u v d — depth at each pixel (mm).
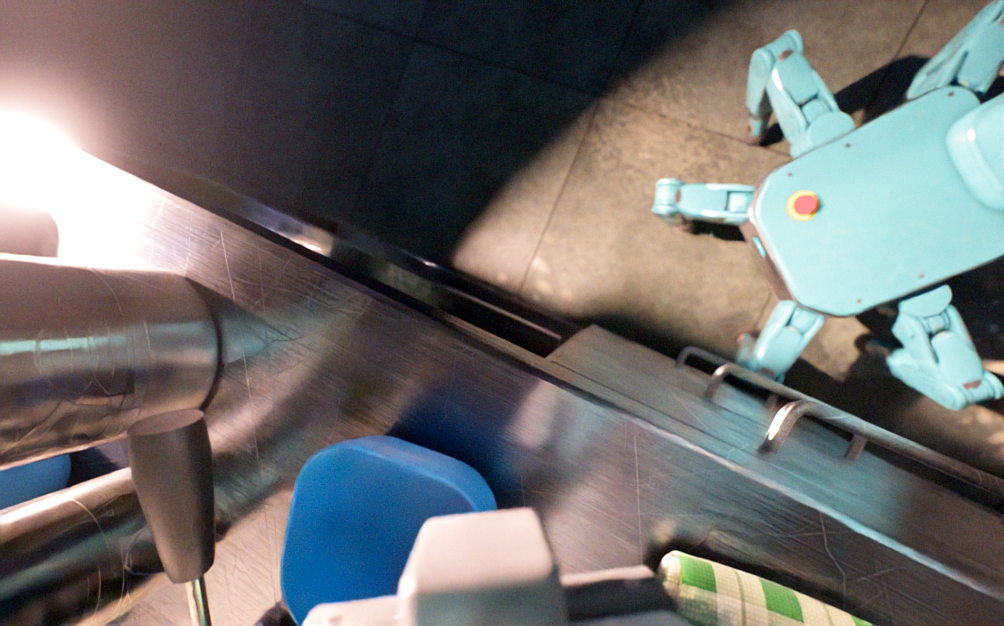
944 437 874
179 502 165
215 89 1299
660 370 481
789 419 255
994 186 602
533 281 1074
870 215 664
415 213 1147
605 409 198
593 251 1034
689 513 190
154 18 1345
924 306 666
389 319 224
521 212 1075
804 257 688
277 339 242
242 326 248
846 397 913
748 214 727
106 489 234
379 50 1156
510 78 1069
